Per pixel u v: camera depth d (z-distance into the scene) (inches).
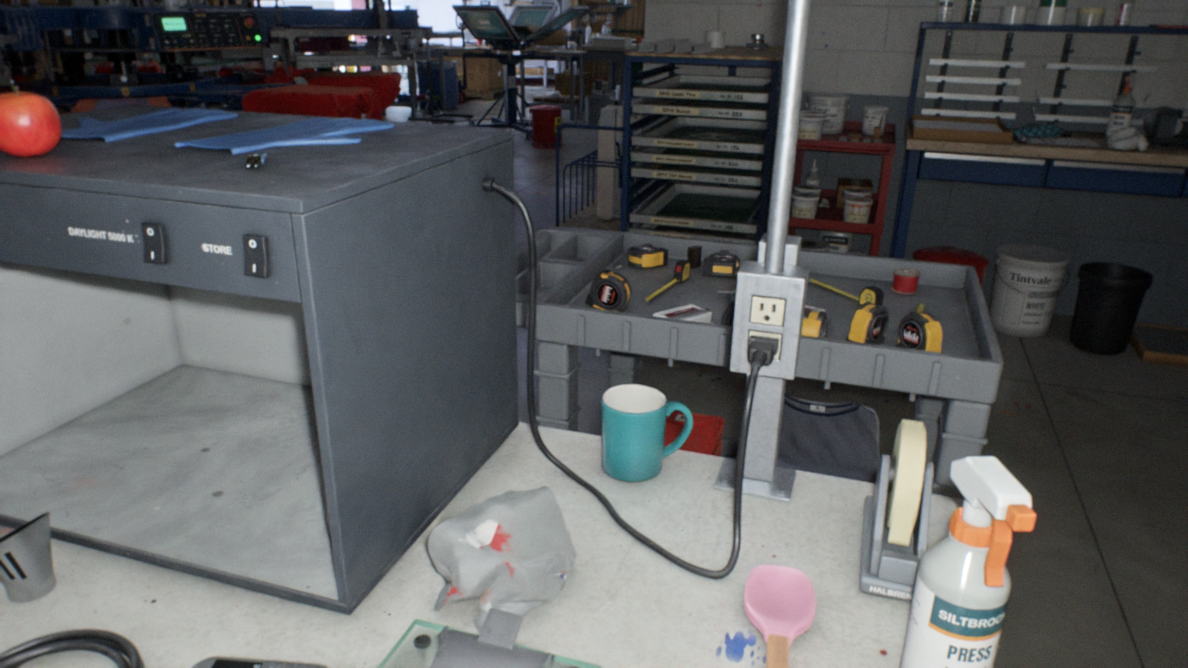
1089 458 113.70
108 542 33.90
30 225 28.88
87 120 37.65
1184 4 142.66
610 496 38.96
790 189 33.76
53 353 41.95
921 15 155.60
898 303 76.88
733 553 33.64
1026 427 121.76
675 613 31.61
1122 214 156.63
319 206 25.85
